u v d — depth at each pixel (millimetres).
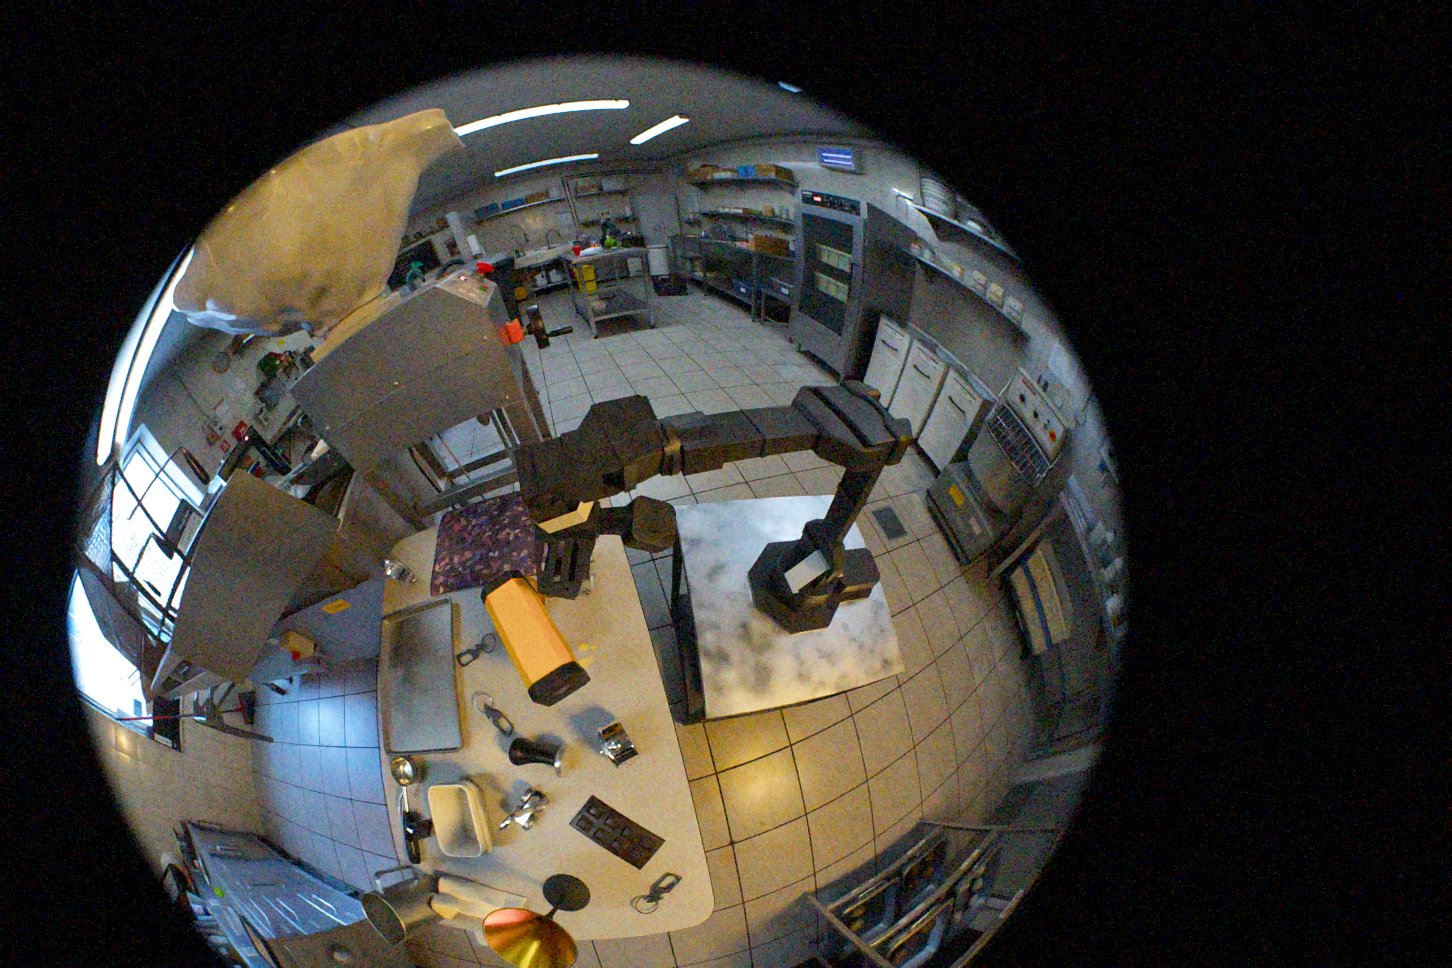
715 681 546
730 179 1222
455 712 503
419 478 972
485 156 865
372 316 356
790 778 901
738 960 533
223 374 1022
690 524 699
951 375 740
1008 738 487
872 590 545
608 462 216
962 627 897
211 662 195
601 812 394
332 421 445
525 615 352
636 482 250
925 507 1216
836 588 543
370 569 695
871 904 393
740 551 648
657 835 369
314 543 478
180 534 938
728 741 1021
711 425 220
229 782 884
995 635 782
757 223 1712
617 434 218
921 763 729
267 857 618
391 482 654
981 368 571
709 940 631
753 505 692
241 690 1436
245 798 972
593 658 510
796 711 1008
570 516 254
